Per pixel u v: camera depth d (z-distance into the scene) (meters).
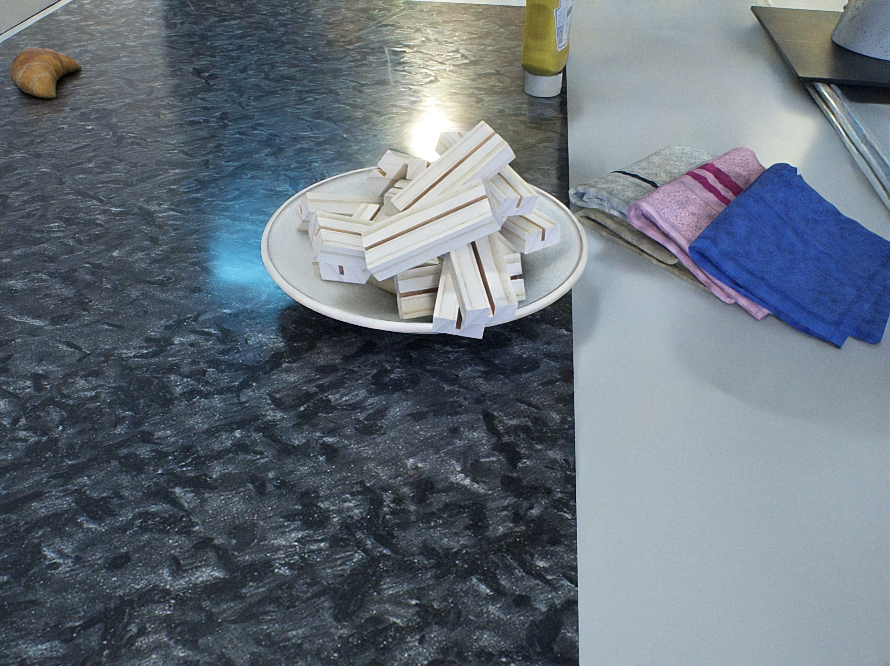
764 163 0.826
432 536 0.441
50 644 0.384
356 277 0.552
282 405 0.521
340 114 0.897
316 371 0.549
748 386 0.548
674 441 0.505
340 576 0.419
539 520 0.451
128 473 0.472
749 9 1.274
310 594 0.410
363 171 0.684
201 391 0.530
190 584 0.413
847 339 0.592
